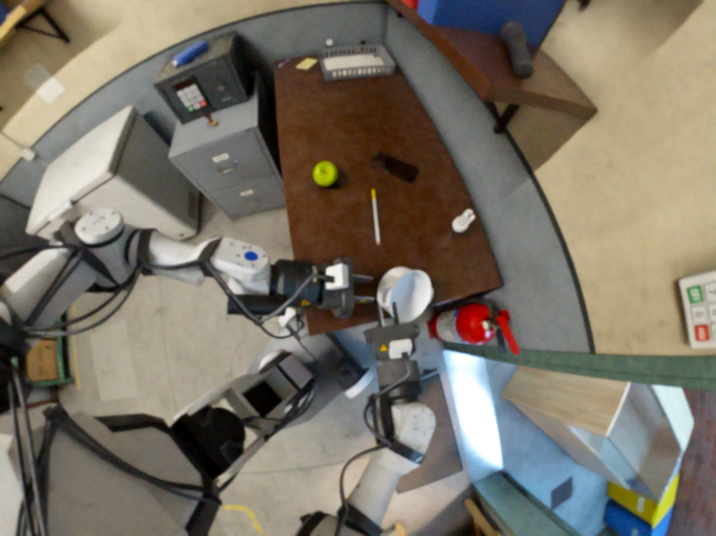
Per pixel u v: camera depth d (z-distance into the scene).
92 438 0.112
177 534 0.116
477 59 0.224
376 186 0.729
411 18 0.283
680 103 0.099
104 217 0.216
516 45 0.206
